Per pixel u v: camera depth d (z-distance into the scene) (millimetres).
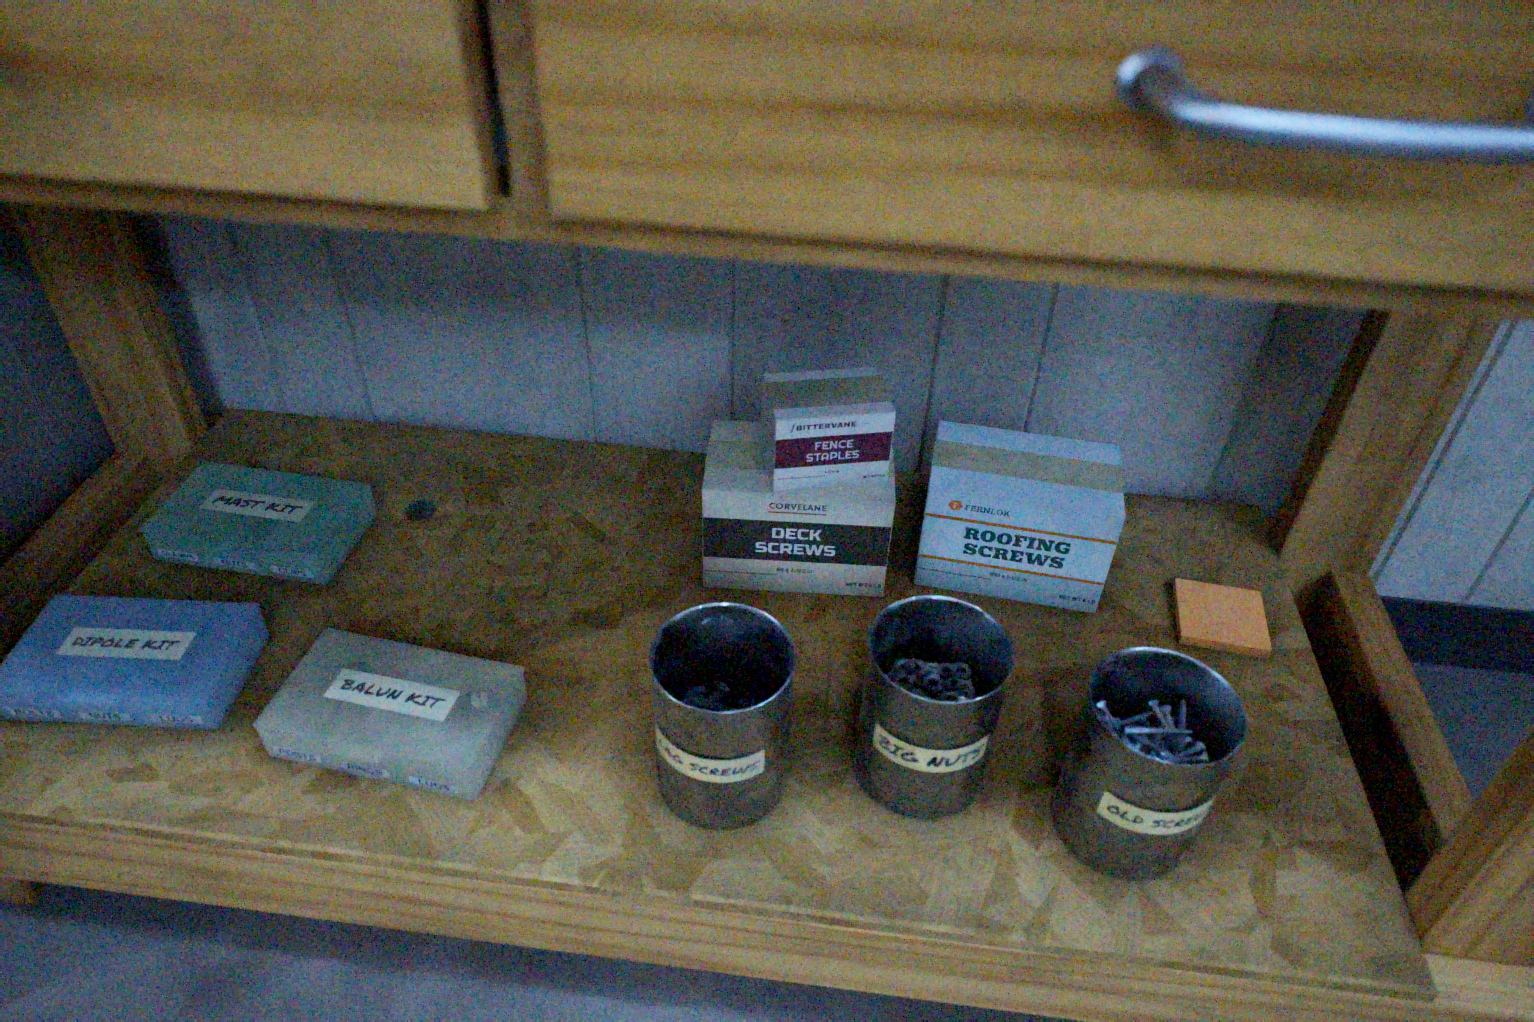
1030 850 781
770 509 919
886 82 361
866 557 948
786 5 349
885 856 774
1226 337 1008
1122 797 714
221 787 806
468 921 804
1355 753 955
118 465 1120
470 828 784
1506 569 1138
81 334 1048
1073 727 869
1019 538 933
